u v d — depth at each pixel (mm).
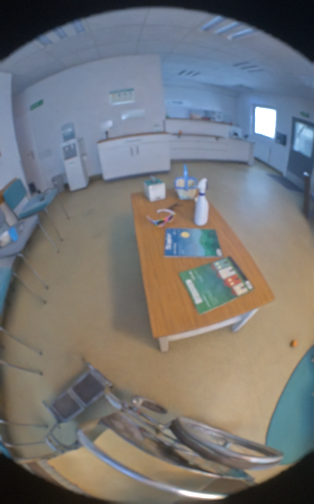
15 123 1407
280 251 1381
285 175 3179
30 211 1318
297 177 2750
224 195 2161
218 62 1154
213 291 657
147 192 1170
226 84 2519
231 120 4129
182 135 2867
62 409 497
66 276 1334
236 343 880
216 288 665
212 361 824
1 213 1025
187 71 1991
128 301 1158
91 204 2181
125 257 1447
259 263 1304
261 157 3804
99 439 234
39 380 686
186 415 591
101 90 1615
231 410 562
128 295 1192
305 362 615
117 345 937
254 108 3013
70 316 1074
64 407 511
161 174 2779
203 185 785
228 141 3002
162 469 140
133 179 2687
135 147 2323
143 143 2293
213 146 3101
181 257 800
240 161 3507
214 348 882
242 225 1676
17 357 769
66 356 858
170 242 865
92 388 633
